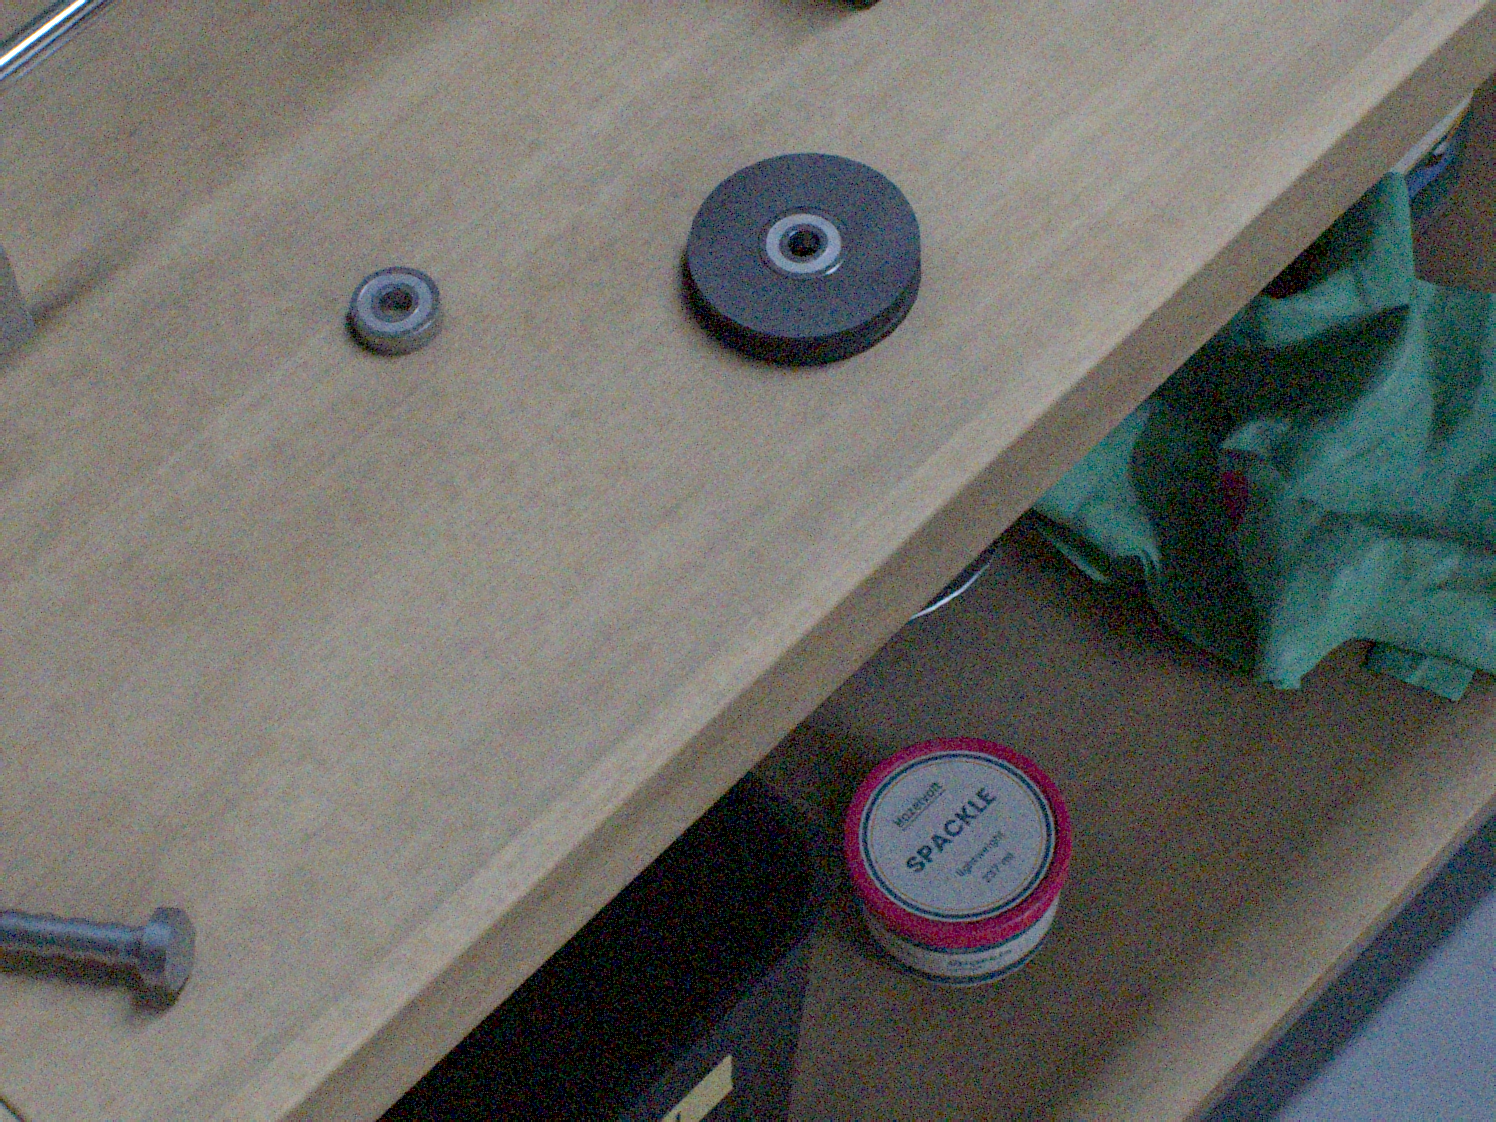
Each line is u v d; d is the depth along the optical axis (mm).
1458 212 1766
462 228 896
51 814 814
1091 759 1617
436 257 892
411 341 873
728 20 926
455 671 828
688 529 844
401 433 864
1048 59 913
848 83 913
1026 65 912
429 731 819
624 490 851
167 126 920
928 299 875
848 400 861
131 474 863
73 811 814
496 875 799
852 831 1534
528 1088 1545
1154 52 912
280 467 861
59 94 928
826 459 852
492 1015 1564
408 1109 1543
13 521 858
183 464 863
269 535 851
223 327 884
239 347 881
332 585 842
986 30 919
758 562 838
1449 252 1753
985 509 864
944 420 856
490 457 859
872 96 910
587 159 905
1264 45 910
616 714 819
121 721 826
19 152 918
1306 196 900
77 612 843
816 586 833
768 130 906
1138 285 873
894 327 869
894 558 841
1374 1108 1720
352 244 896
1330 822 1592
